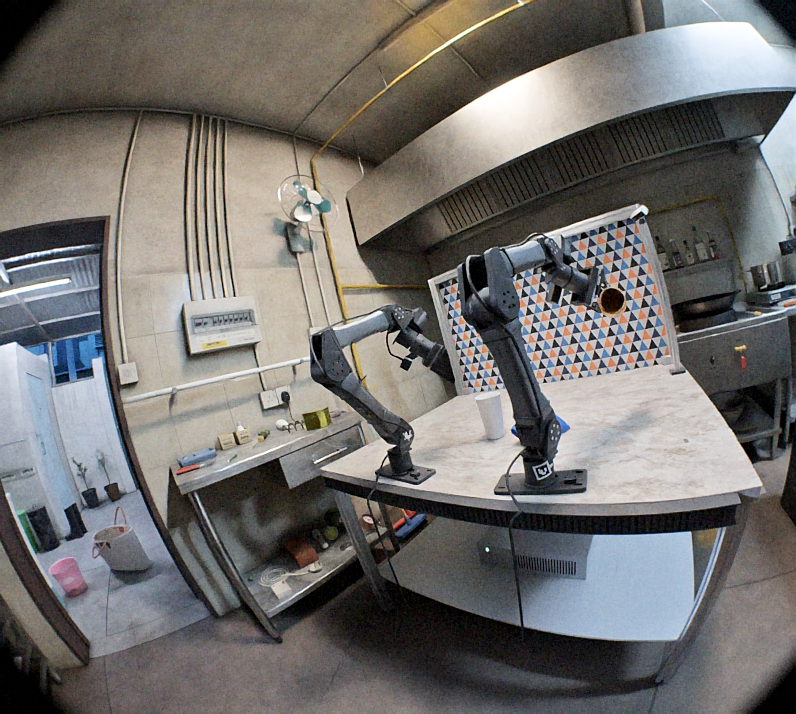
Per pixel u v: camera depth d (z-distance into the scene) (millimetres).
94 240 939
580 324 1207
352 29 1011
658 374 880
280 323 1609
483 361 1576
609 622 457
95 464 2694
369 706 491
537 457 501
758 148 714
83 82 427
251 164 1565
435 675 604
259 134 1620
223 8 569
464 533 1148
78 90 445
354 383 688
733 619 248
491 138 1342
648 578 528
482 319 484
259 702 458
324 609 1027
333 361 646
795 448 427
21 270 1187
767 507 513
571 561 686
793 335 874
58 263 1590
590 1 677
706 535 669
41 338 2282
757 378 764
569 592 635
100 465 2633
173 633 723
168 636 690
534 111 1148
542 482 492
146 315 1049
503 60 1393
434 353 814
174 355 1137
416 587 873
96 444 2787
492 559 883
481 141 1382
